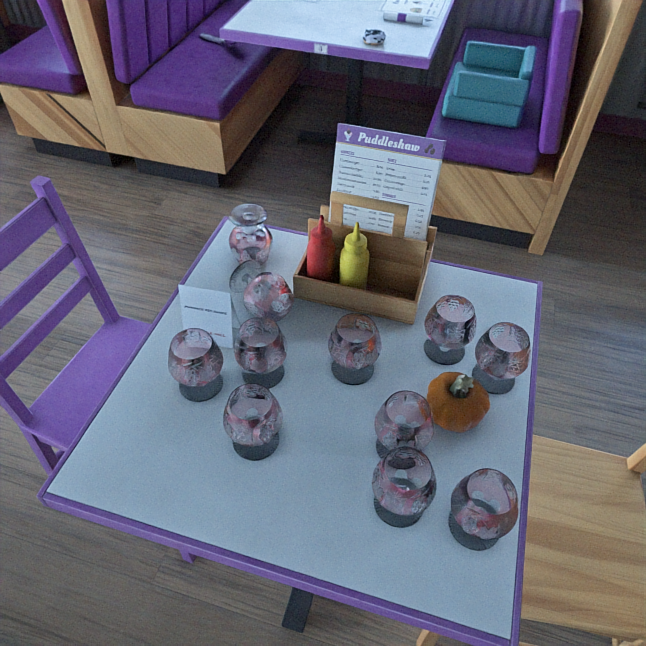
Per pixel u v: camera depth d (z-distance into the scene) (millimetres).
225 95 2426
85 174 2800
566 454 1311
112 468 955
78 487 931
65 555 1588
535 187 2240
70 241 1359
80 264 1410
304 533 887
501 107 2214
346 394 1061
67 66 2480
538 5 2817
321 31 2156
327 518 904
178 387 1066
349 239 1114
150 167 2771
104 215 2590
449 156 2256
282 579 858
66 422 1345
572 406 1945
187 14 2759
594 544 1174
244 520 899
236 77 2525
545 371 2042
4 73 2600
